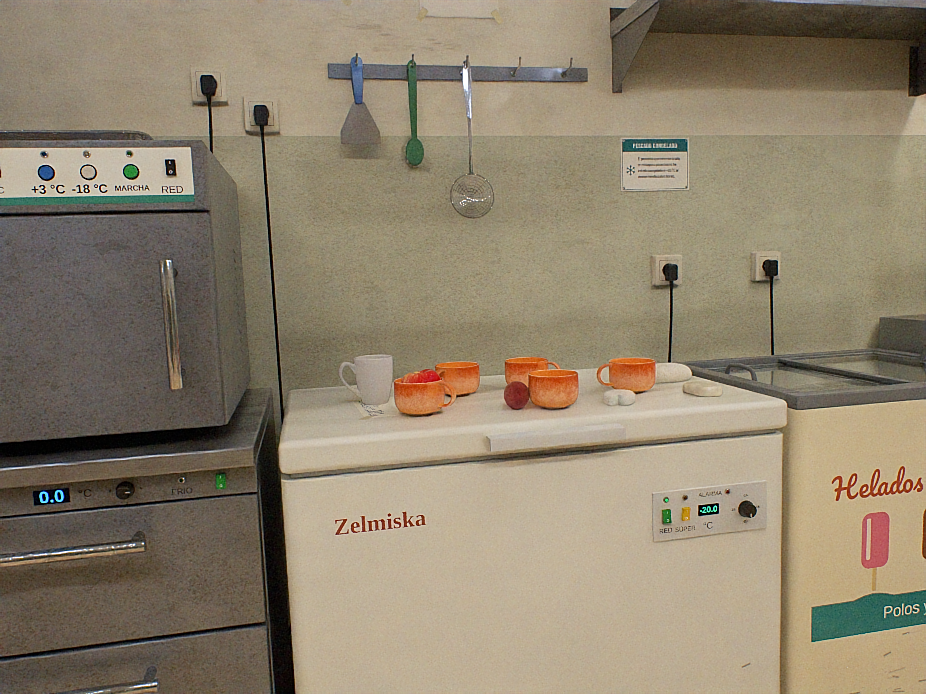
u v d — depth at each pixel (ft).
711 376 5.847
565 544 4.479
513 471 4.359
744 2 5.821
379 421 4.510
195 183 3.937
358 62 5.854
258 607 4.191
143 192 3.886
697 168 6.730
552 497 4.429
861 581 5.074
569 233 6.536
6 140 3.736
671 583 4.662
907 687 5.255
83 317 3.889
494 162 6.328
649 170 6.622
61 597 3.961
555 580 4.490
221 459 3.974
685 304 6.845
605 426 4.388
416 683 4.368
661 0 5.703
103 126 5.658
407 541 4.266
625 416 4.470
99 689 3.877
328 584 4.193
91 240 3.859
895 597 5.148
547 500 4.424
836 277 7.154
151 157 3.877
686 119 6.659
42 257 3.818
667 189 6.677
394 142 6.133
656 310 6.789
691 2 5.773
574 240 6.552
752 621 4.819
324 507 4.143
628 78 6.504
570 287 6.590
